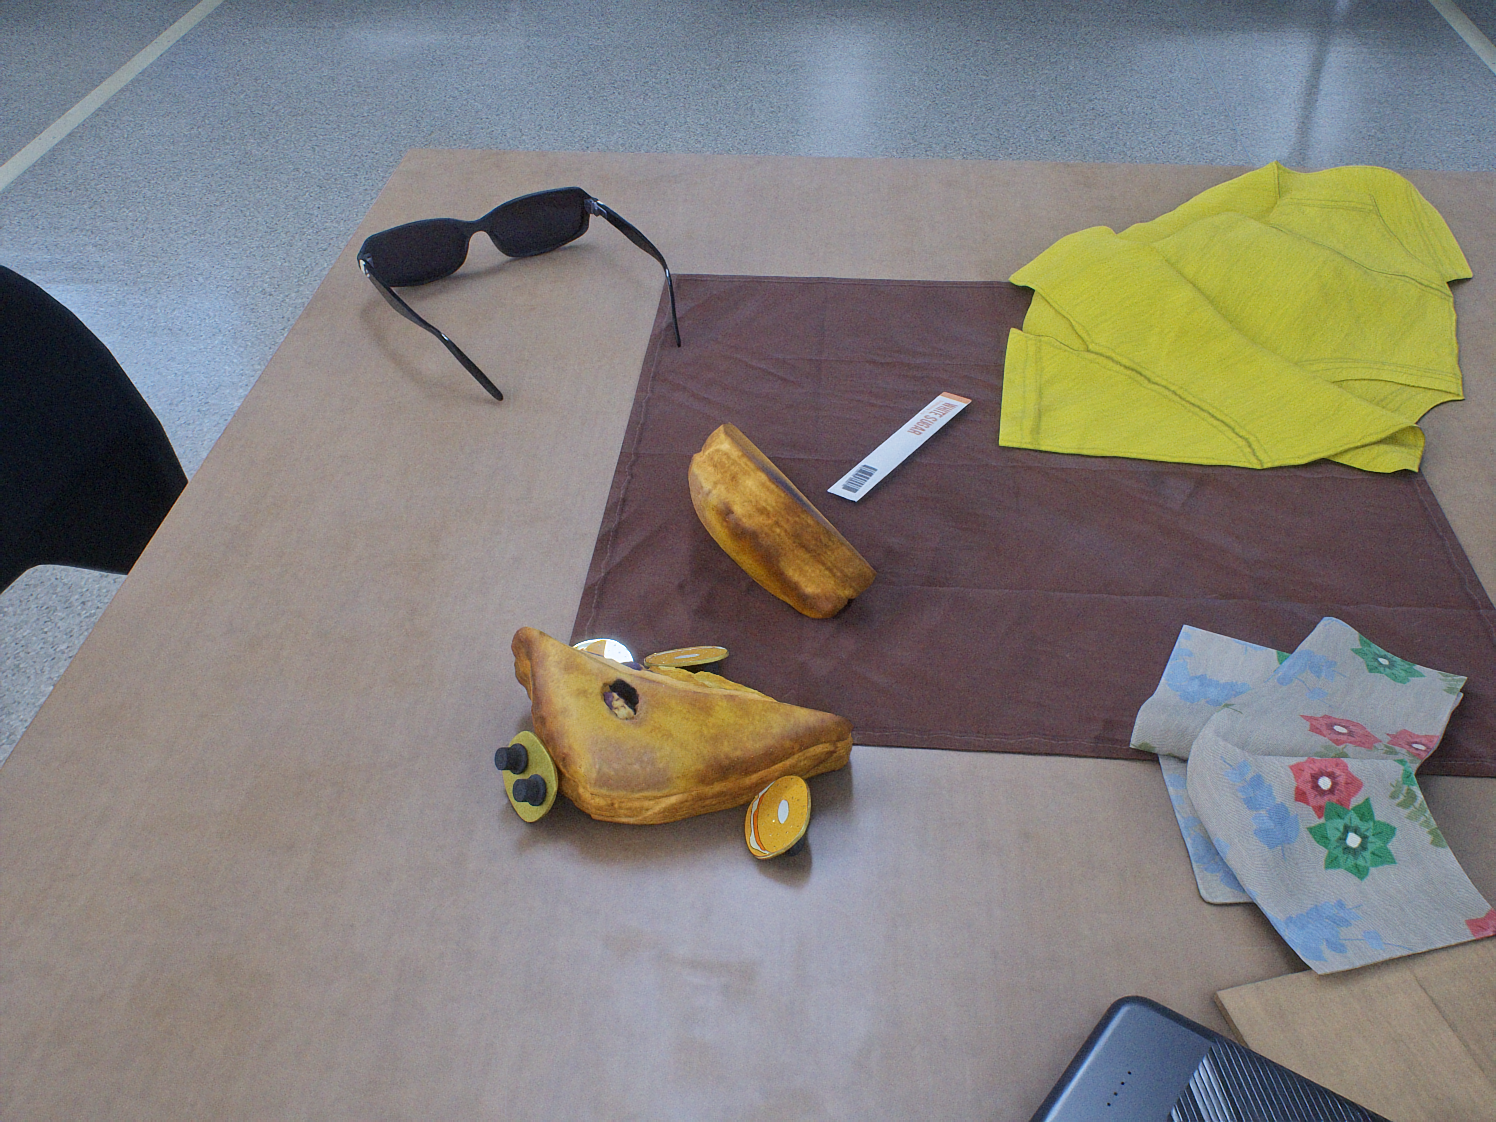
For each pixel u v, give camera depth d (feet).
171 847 1.594
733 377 2.360
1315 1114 1.257
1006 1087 1.353
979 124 9.534
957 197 2.903
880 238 2.761
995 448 2.186
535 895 1.536
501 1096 1.351
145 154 9.309
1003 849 1.578
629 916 1.513
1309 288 2.442
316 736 1.727
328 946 1.487
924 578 1.944
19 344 2.477
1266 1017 1.393
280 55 10.754
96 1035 1.407
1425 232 2.746
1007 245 2.732
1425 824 1.543
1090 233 2.557
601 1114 1.336
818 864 1.565
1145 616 1.877
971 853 1.574
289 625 1.888
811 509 1.917
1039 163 3.031
